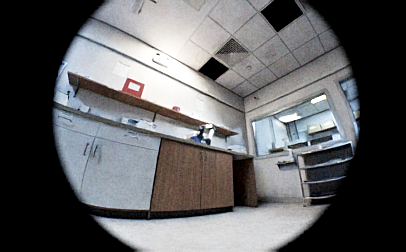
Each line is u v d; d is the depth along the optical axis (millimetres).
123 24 2241
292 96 2969
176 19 2204
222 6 1995
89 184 978
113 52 2118
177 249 640
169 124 2326
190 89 2947
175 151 1599
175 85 2723
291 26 2178
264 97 3601
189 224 1154
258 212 1708
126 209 1097
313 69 2721
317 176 2099
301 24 2111
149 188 1277
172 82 2702
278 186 2587
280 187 2548
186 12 2096
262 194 2789
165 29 2370
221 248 680
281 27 2217
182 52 2835
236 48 2726
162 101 2403
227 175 1964
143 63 2409
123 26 2277
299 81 2926
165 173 1432
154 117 2186
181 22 2253
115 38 2222
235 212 1749
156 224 1065
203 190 1636
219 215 1566
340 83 2244
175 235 859
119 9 1979
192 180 1597
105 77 1909
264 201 2693
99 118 1199
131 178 1212
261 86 3721
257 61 2964
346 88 3468
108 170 1116
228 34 2436
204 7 2018
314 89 2603
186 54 2879
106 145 1178
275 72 3222
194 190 1564
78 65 1691
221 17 2158
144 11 2058
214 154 1955
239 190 2486
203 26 2316
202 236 874
